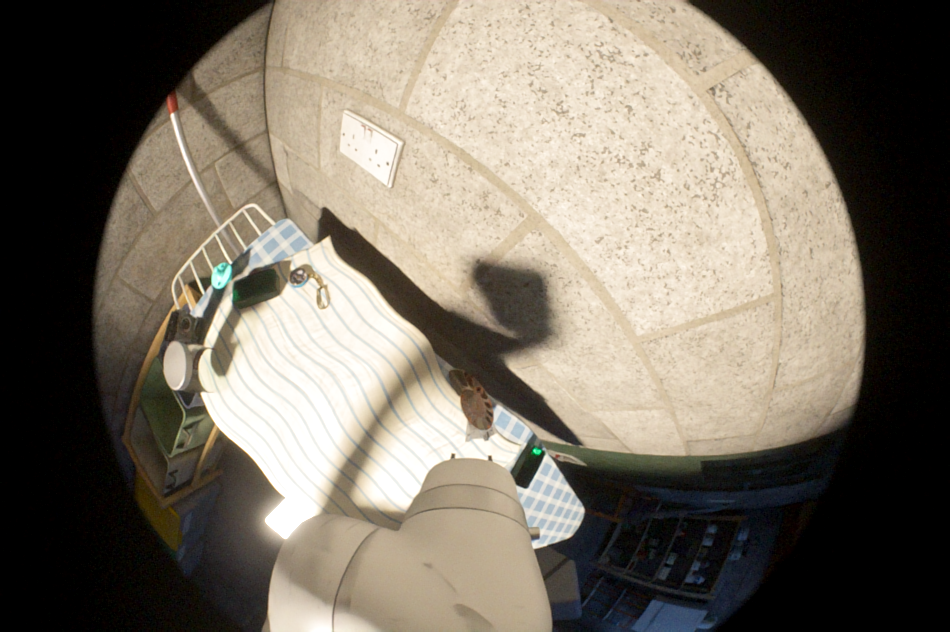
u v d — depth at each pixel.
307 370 0.274
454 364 0.761
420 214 0.303
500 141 0.166
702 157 0.072
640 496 1.132
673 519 1.155
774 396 0.111
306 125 0.218
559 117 0.121
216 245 0.340
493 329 0.447
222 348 0.193
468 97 0.135
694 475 0.517
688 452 0.377
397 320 0.370
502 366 0.561
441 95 0.140
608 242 0.192
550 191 0.186
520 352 0.459
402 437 0.320
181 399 0.198
